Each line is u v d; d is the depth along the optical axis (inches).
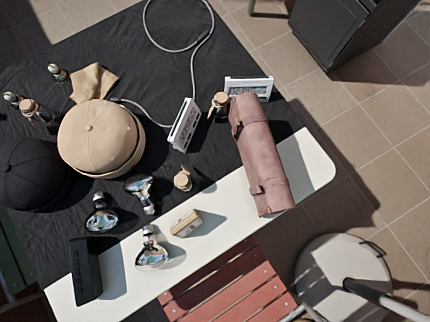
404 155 56.53
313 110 59.41
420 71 61.70
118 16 31.04
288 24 61.40
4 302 42.47
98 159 22.10
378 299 36.75
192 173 26.11
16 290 34.19
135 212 25.19
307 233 52.59
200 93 28.36
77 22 66.13
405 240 52.08
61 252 24.31
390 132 57.90
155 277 23.72
